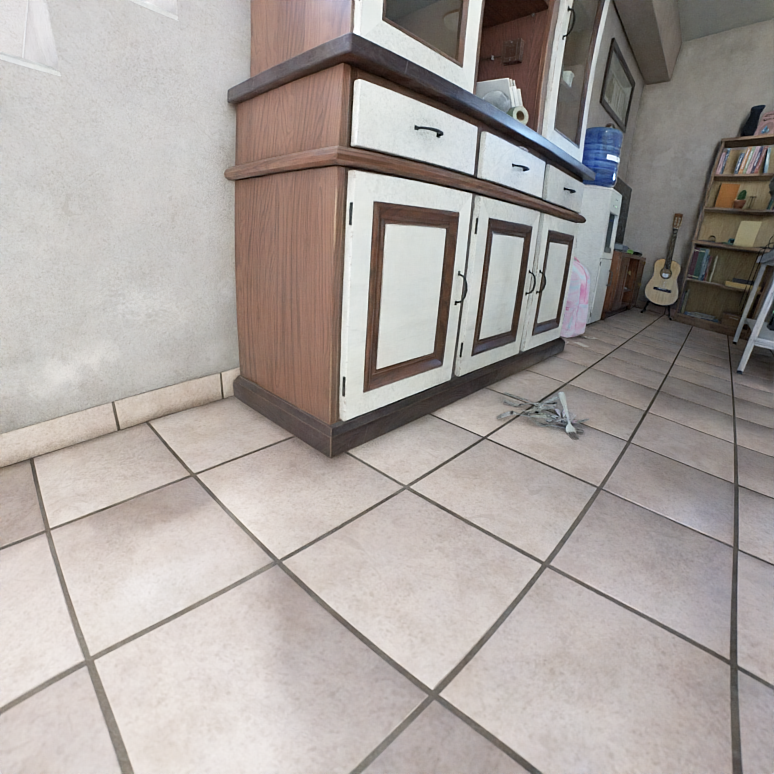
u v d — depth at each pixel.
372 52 0.637
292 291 0.958
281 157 0.815
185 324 1.090
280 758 0.380
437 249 1.032
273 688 0.462
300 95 0.758
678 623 0.550
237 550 0.688
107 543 0.657
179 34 0.775
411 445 1.061
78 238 0.801
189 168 0.928
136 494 0.797
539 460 1.023
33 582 0.549
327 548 0.713
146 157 0.840
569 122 1.573
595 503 0.857
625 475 0.964
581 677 0.480
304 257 0.894
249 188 0.975
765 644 0.511
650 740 0.399
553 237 1.547
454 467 0.977
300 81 0.746
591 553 0.712
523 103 1.299
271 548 0.701
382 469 0.954
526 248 1.389
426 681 0.485
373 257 0.873
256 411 1.187
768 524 0.774
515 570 0.677
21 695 0.402
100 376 0.956
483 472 0.962
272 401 1.121
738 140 2.760
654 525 0.781
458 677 0.491
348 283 0.859
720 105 2.921
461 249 1.102
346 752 0.393
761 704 0.436
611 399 1.440
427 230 0.978
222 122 0.934
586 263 2.524
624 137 3.240
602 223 2.361
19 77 0.627
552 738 0.406
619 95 2.821
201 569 0.638
